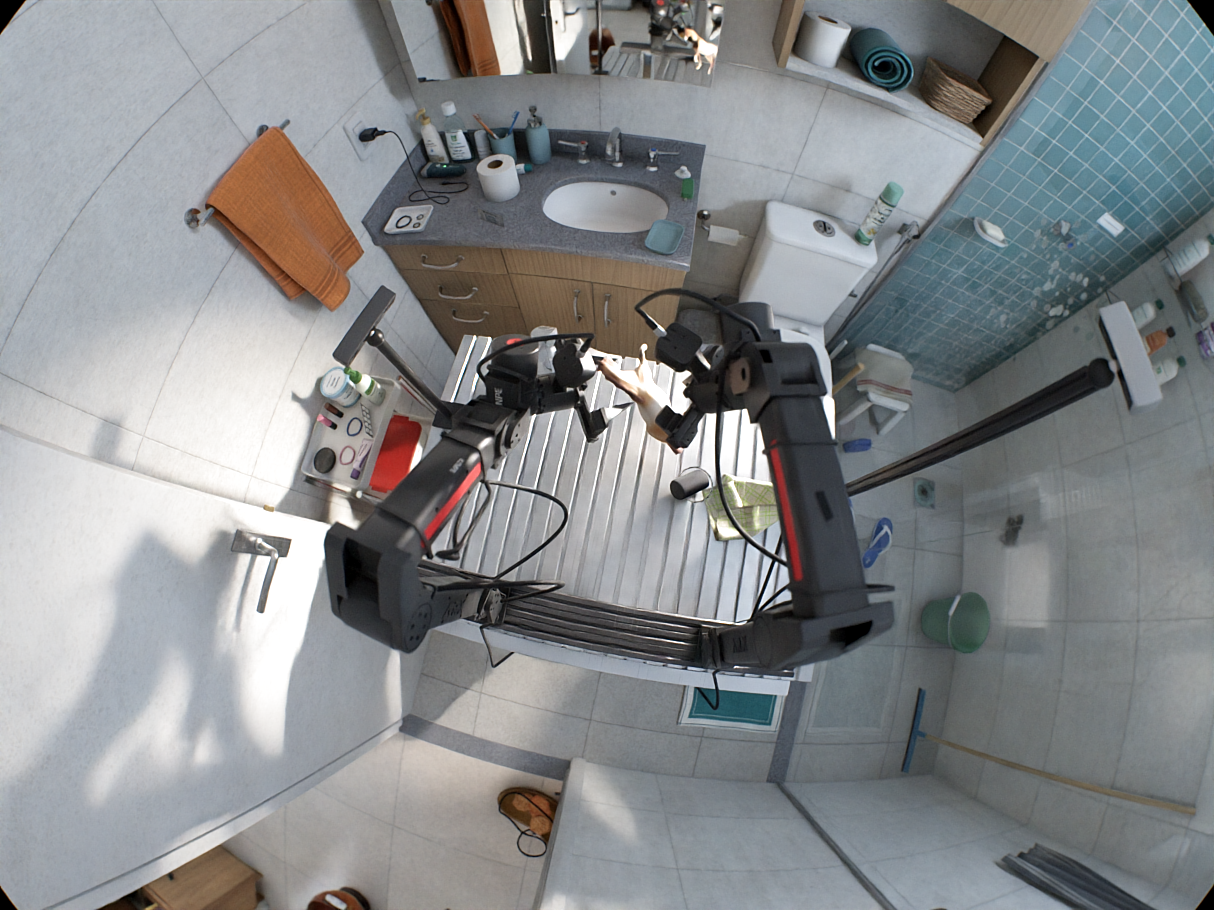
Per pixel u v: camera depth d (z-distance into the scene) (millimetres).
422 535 339
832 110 753
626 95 864
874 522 1588
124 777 260
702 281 1567
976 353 1426
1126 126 330
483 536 762
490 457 461
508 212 987
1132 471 701
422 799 1282
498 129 971
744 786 1259
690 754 1347
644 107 893
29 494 184
